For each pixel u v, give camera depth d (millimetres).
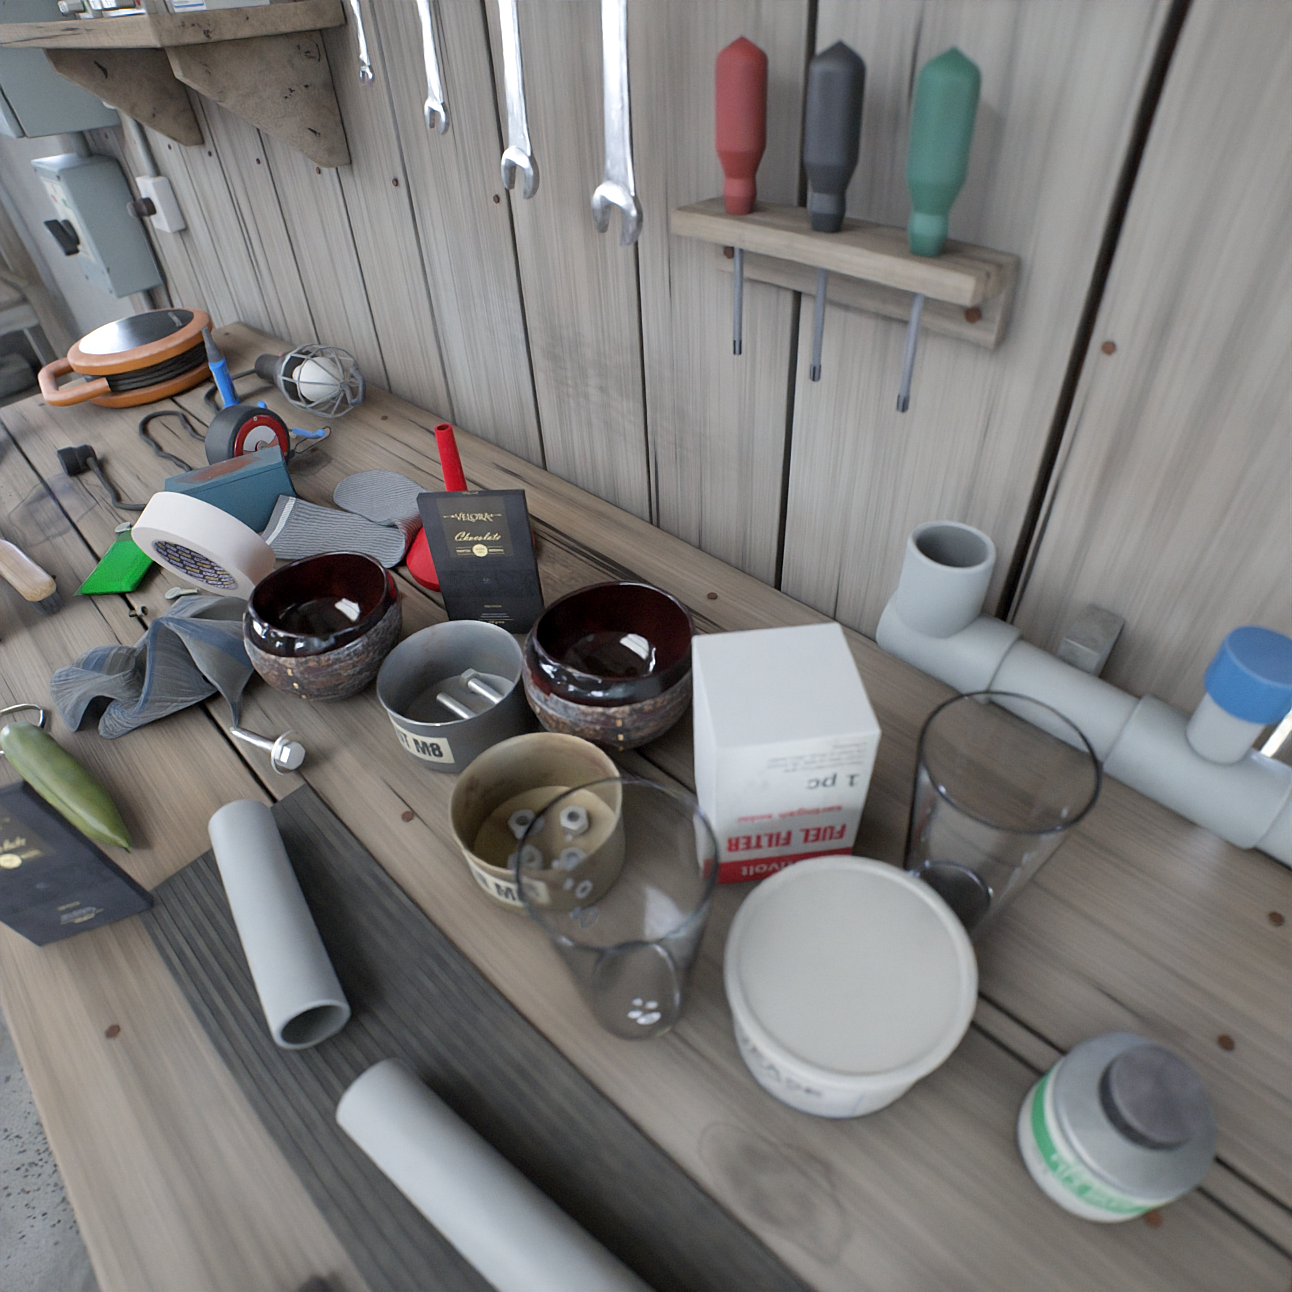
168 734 587
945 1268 330
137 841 514
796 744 397
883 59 395
